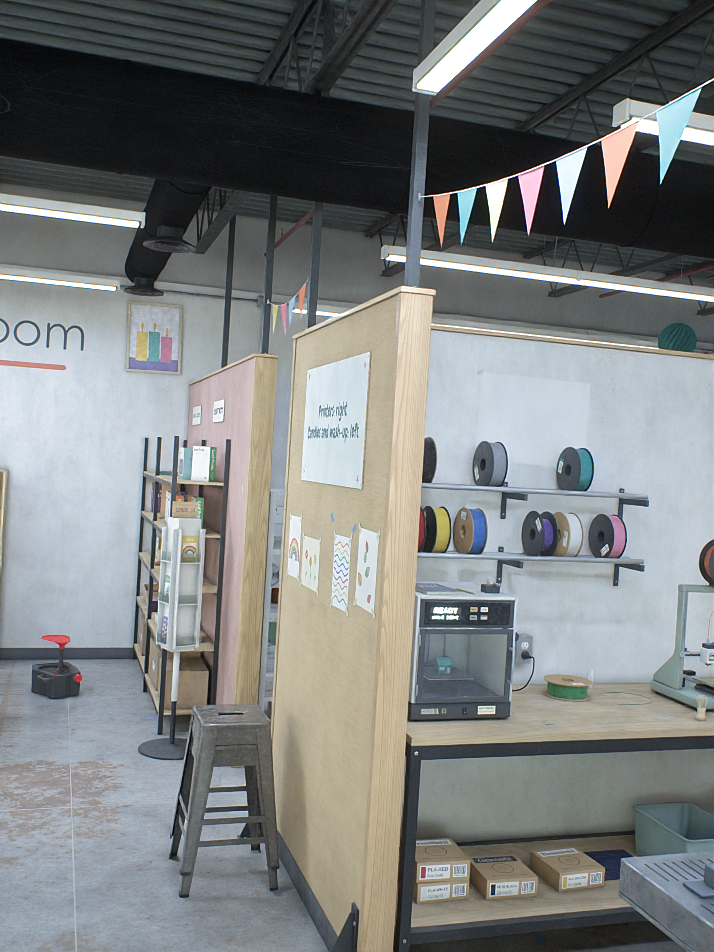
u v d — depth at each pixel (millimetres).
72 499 7977
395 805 3180
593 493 4001
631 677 4294
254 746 3996
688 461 4345
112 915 3690
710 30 4134
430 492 3971
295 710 4187
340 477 3689
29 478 7870
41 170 7439
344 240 8700
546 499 4134
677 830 4134
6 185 7823
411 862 3239
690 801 4412
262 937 3591
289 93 3964
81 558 8016
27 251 7889
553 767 4190
